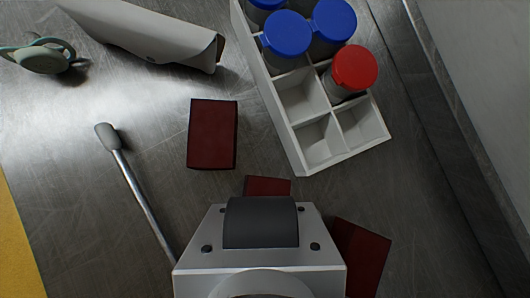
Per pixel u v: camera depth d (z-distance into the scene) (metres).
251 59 0.255
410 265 0.286
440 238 0.298
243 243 0.117
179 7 0.273
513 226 0.261
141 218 0.237
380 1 0.303
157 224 0.225
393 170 0.298
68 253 0.222
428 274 0.289
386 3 0.296
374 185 0.291
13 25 0.239
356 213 0.281
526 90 0.256
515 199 0.308
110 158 0.239
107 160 0.238
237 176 0.261
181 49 0.212
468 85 0.304
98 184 0.234
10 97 0.230
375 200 0.288
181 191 0.247
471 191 0.286
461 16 0.284
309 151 0.275
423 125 0.313
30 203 0.222
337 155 0.255
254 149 0.268
